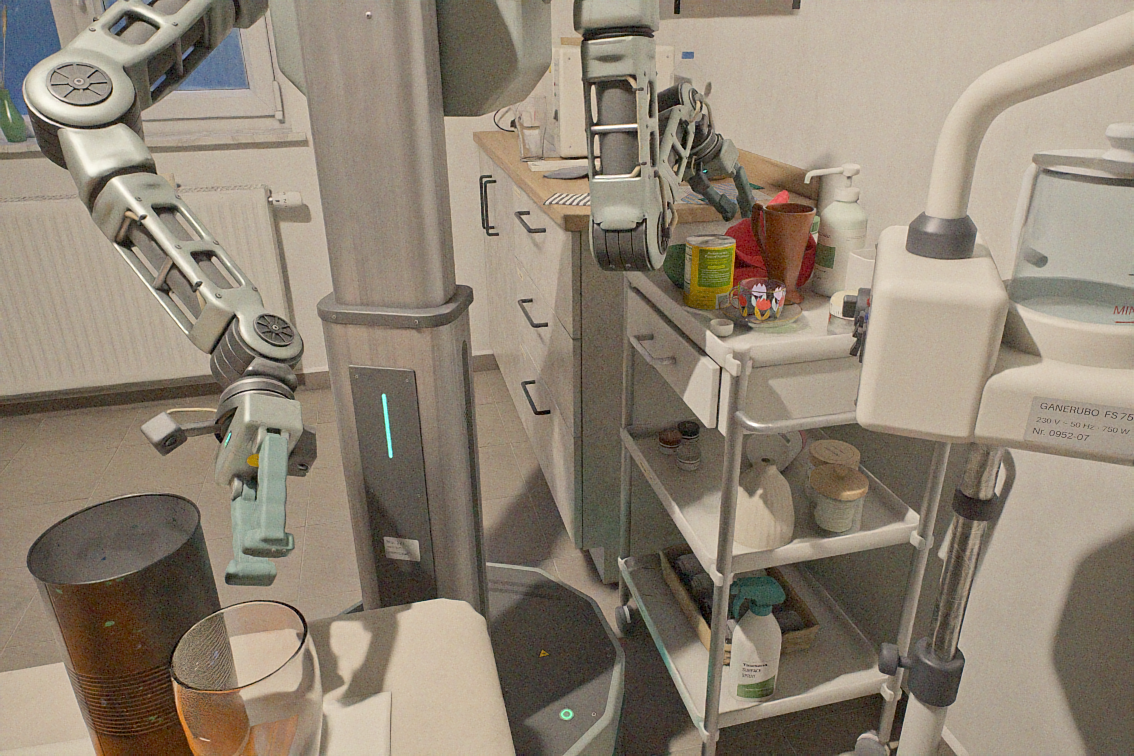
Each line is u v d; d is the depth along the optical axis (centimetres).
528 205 187.9
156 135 247.3
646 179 92.3
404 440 91.4
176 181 248.3
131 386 269.5
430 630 71.9
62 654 50.7
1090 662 104.8
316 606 178.2
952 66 117.8
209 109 252.3
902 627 125.9
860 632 142.6
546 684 122.5
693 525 125.4
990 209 113.5
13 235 231.1
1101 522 100.8
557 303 167.5
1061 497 106.6
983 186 114.3
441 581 99.2
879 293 59.1
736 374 98.8
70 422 263.1
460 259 280.4
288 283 269.0
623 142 92.3
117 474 232.1
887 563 147.7
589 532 176.8
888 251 66.0
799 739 143.8
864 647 141.0
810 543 116.3
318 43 76.8
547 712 117.5
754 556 114.4
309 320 275.7
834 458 127.4
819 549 117.1
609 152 93.3
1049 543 109.5
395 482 94.1
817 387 106.0
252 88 253.7
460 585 100.0
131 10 81.6
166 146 243.8
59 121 73.0
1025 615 115.2
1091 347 57.6
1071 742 109.4
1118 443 56.7
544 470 205.7
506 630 133.5
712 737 124.1
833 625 148.2
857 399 63.6
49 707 64.0
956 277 58.7
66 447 247.4
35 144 231.8
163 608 50.2
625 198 93.3
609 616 174.3
